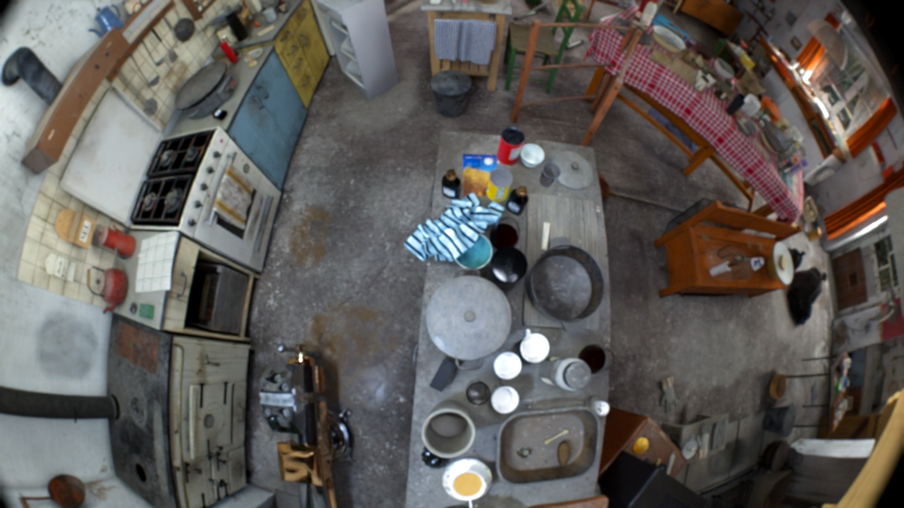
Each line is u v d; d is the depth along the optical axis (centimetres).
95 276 93.6
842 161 124.8
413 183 209.4
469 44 179.8
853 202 115.7
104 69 54.3
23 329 40.0
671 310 177.3
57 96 40.7
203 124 138.0
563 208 103.6
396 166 213.9
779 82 190.4
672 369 165.4
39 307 52.9
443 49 184.7
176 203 117.1
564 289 94.8
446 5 156.4
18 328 36.6
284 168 207.9
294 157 220.9
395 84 238.9
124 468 77.8
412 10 279.0
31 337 44.8
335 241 198.9
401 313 184.2
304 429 123.8
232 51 143.0
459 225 98.3
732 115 138.1
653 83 161.4
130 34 78.7
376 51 196.5
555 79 238.7
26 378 35.2
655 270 186.1
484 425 85.7
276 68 169.9
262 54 153.9
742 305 173.7
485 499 78.0
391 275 191.2
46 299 58.2
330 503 126.2
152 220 112.6
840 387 78.7
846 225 131.9
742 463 132.6
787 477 97.7
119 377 93.9
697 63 149.5
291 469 117.4
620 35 155.8
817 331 155.0
